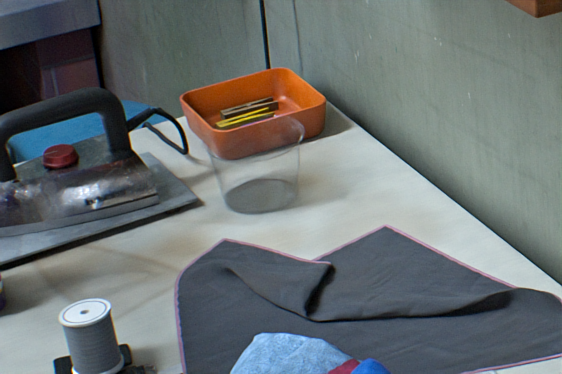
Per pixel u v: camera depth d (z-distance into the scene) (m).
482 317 1.617
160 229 1.811
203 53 2.554
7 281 1.724
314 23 2.105
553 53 1.579
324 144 1.984
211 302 1.665
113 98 1.817
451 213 1.813
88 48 3.106
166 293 1.688
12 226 1.784
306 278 1.670
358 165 1.929
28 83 3.203
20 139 2.449
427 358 1.555
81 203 1.799
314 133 1.995
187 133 2.030
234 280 1.701
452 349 1.567
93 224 1.804
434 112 1.857
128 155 1.824
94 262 1.752
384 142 2.009
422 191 1.863
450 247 1.746
